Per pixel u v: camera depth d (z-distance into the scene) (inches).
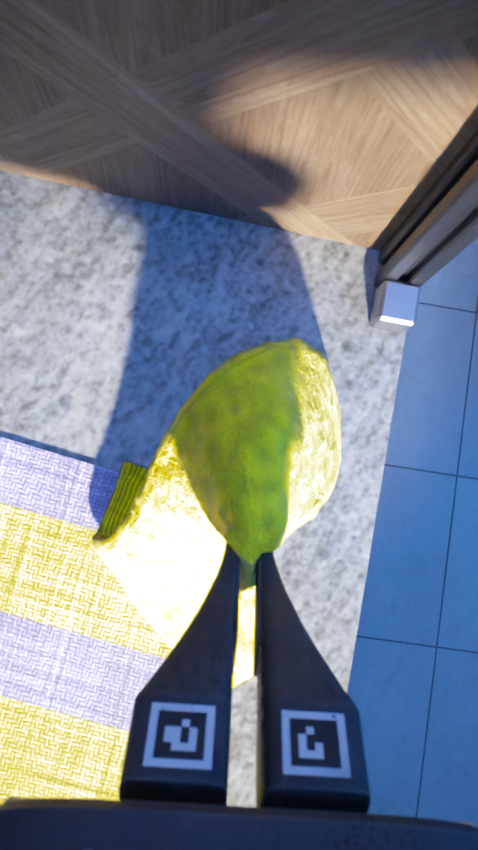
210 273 12.41
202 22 7.24
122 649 11.63
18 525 11.67
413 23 6.69
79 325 12.13
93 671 11.56
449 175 9.04
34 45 8.22
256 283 12.46
